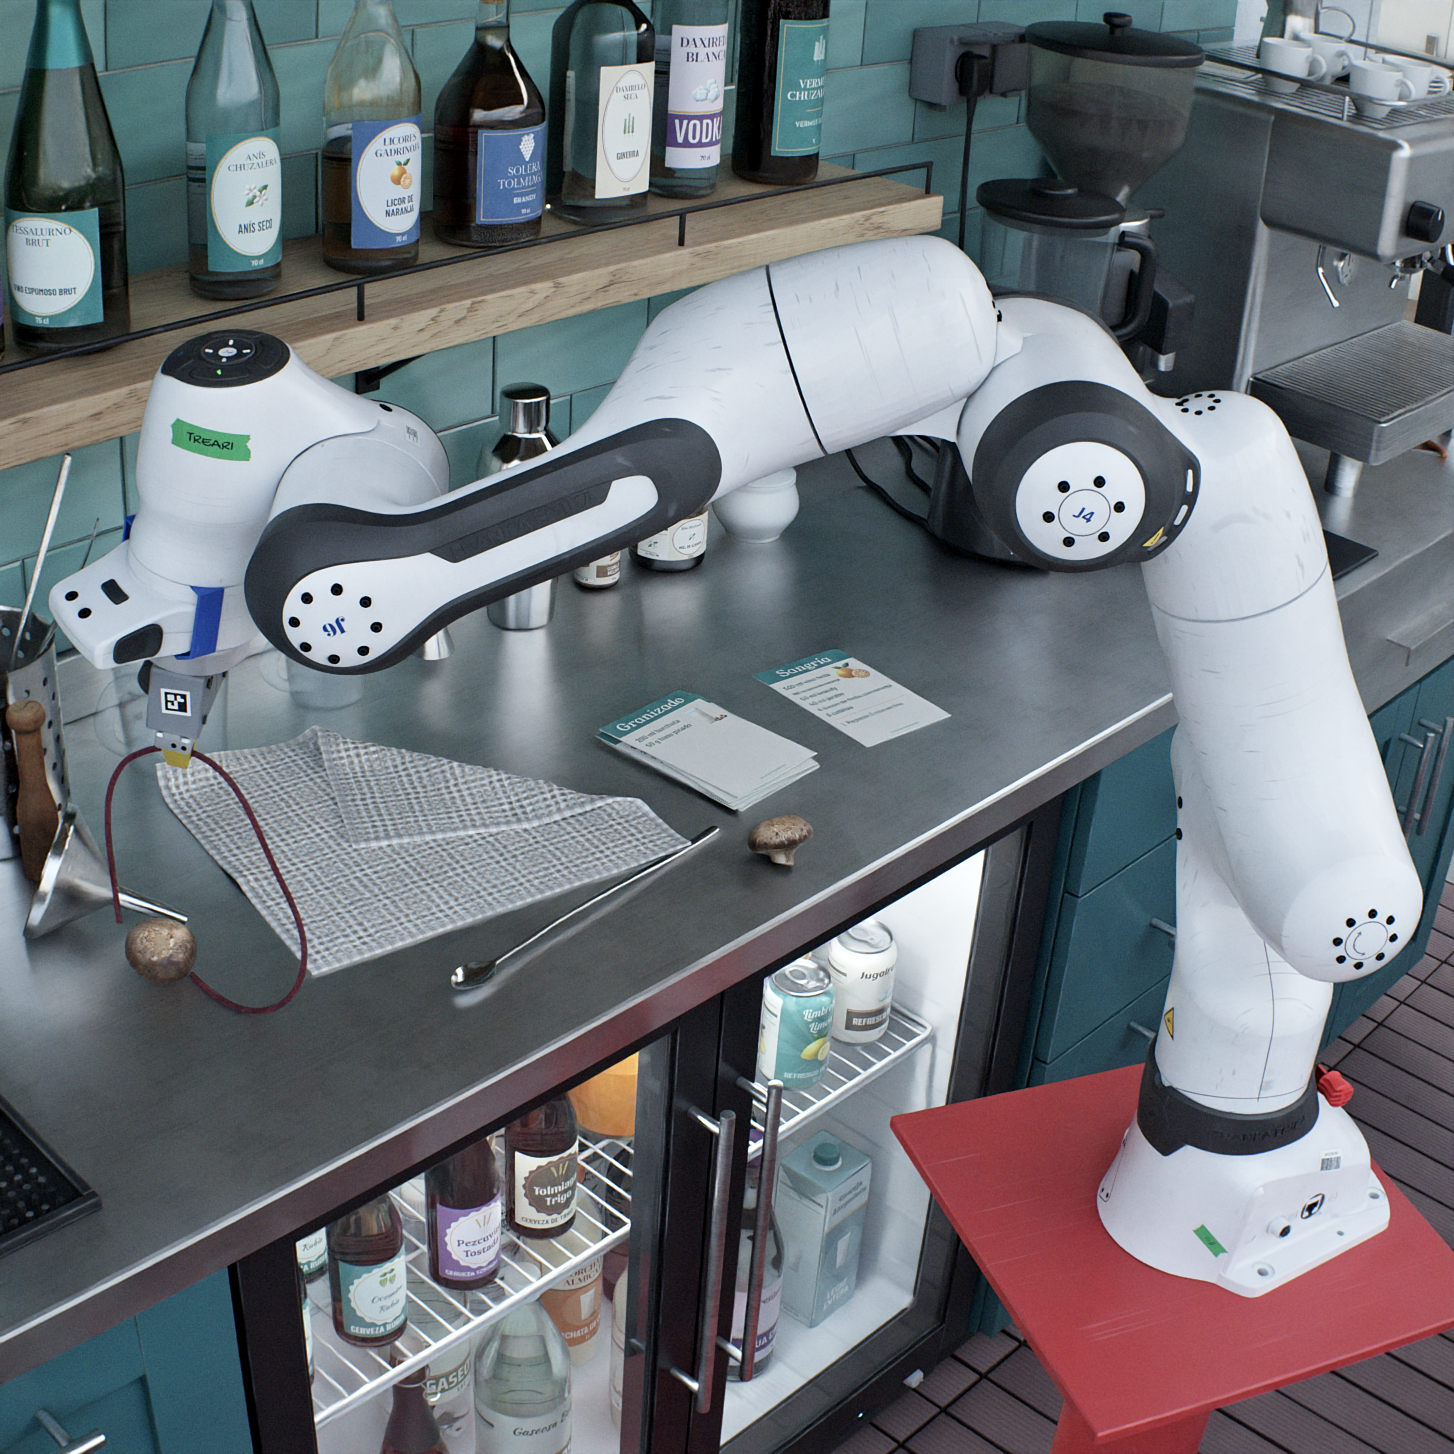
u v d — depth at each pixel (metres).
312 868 1.480
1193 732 1.192
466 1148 1.375
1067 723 1.752
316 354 1.422
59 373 1.332
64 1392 1.128
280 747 1.629
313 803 1.560
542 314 1.570
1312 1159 1.347
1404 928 1.157
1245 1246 1.349
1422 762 2.375
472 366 1.847
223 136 1.418
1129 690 1.814
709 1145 1.607
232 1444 1.262
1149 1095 1.346
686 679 1.782
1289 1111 1.310
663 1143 1.557
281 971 1.370
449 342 1.510
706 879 1.506
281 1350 1.301
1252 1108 1.302
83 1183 1.151
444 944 1.412
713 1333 1.636
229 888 1.454
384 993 1.357
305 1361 1.331
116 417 1.316
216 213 1.446
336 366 1.439
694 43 1.736
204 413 1.065
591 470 1.029
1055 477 1.019
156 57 1.477
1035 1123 1.502
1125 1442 1.462
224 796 1.560
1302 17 2.358
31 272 1.323
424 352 1.496
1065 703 1.785
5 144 1.411
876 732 1.716
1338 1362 1.289
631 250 1.651
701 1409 1.681
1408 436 2.238
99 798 1.549
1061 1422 1.527
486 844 1.525
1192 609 1.131
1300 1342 1.301
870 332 1.041
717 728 1.686
